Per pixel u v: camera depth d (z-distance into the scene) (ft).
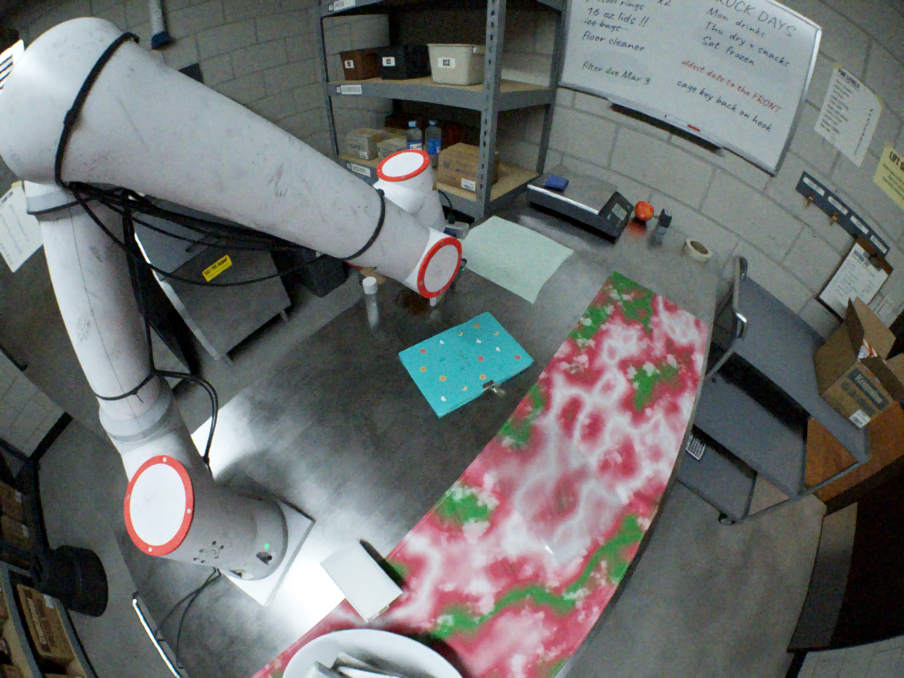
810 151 1.579
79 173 0.256
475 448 1.706
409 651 0.975
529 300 2.428
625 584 1.187
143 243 3.162
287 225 0.686
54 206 0.347
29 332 1.814
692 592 2.959
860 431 1.528
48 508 2.639
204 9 2.755
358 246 0.897
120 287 0.673
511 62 3.367
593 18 2.297
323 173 0.679
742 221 2.706
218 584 1.103
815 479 3.592
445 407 1.807
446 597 1.206
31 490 2.407
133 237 0.640
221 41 3.541
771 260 2.645
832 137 1.254
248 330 5.263
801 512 3.259
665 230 3.194
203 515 0.799
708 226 3.087
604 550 1.318
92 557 2.404
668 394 1.901
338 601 1.160
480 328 2.180
